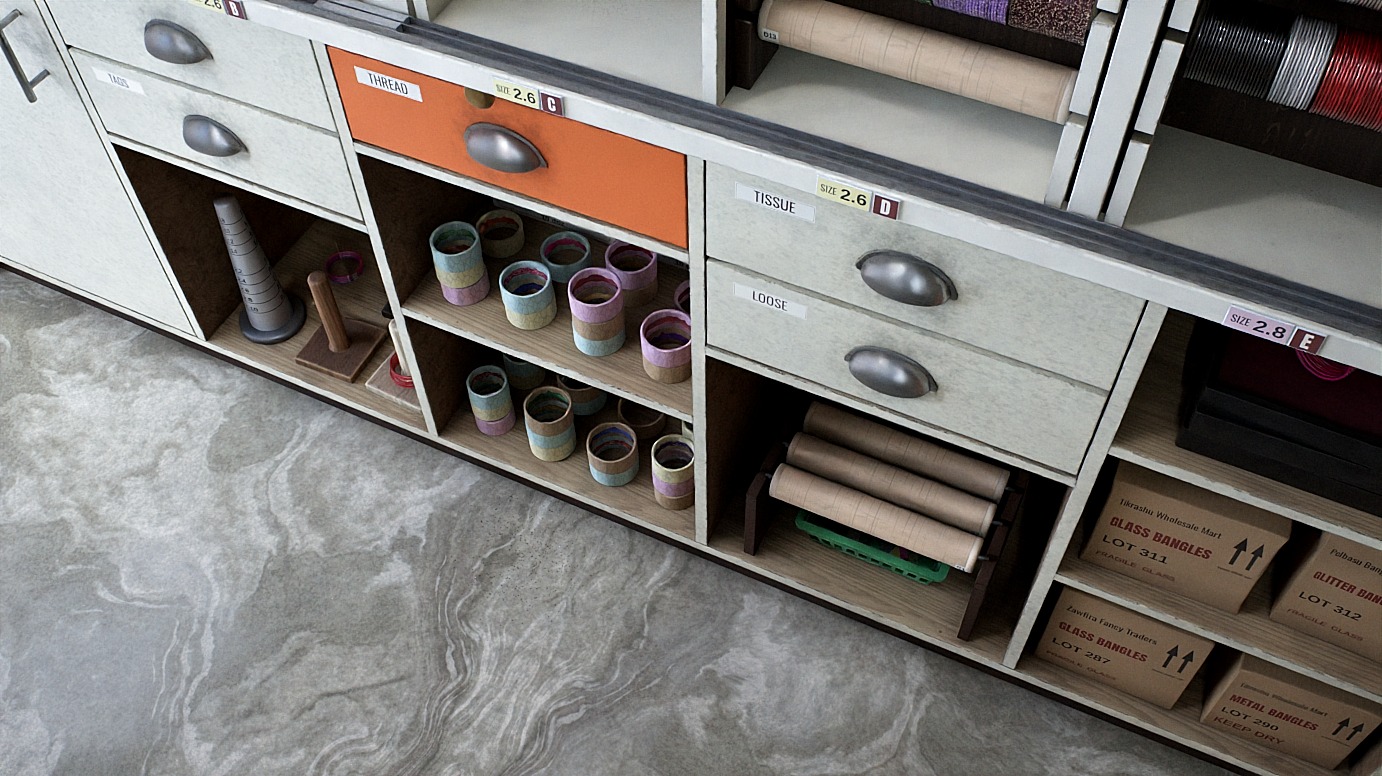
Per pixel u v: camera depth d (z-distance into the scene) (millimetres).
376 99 1399
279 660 1832
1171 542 1398
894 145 1144
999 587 1768
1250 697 1548
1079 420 1273
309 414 2104
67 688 1809
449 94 1337
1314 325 1006
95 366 2178
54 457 2061
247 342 2072
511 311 1660
